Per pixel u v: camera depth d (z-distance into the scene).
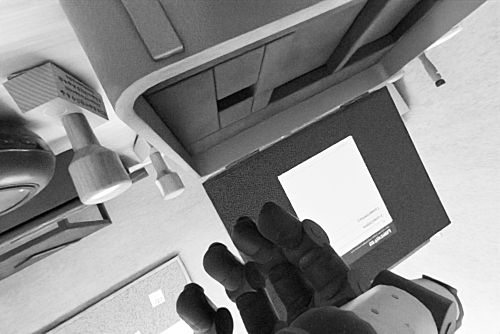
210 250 0.154
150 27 0.087
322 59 0.324
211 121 0.265
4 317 1.403
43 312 1.433
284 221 0.136
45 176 0.217
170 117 0.205
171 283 1.546
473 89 0.676
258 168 0.386
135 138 0.369
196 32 0.092
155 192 1.662
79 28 0.096
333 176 0.411
